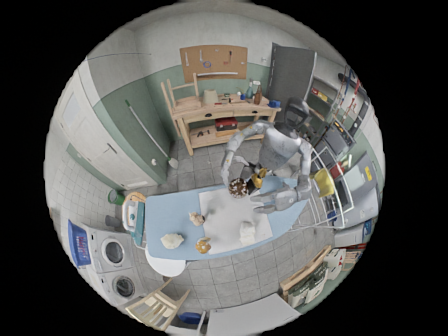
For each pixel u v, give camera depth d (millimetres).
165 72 858
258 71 1009
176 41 449
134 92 689
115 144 643
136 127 845
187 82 1091
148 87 963
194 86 1191
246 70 999
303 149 359
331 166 834
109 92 319
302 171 382
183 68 875
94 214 665
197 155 1795
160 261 423
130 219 389
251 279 684
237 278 725
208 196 505
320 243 678
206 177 1551
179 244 364
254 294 497
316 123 1349
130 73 480
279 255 822
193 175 1581
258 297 438
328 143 856
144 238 1028
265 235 374
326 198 970
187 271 806
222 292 593
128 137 712
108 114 397
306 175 359
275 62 761
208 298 523
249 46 603
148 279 612
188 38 448
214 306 406
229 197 496
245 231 328
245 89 1333
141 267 725
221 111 1174
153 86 984
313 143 1635
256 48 615
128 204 386
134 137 815
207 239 379
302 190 242
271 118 1336
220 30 363
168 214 459
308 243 781
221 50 691
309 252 678
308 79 458
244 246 359
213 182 1501
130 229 332
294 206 429
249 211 450
